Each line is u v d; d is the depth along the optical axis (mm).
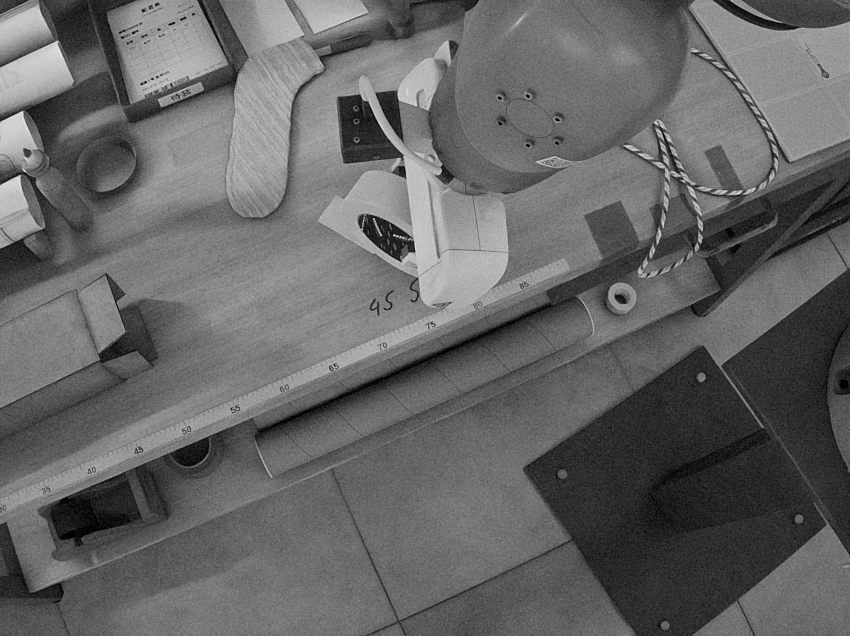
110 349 760
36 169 682
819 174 948
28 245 756
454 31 881
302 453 1310
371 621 1435
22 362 682
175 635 1422
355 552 1475
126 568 1460
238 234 801
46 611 1429
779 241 1254
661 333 1609
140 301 779
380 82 858
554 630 1428
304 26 883
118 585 1449
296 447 1305
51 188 715
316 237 800
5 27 799
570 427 1549
